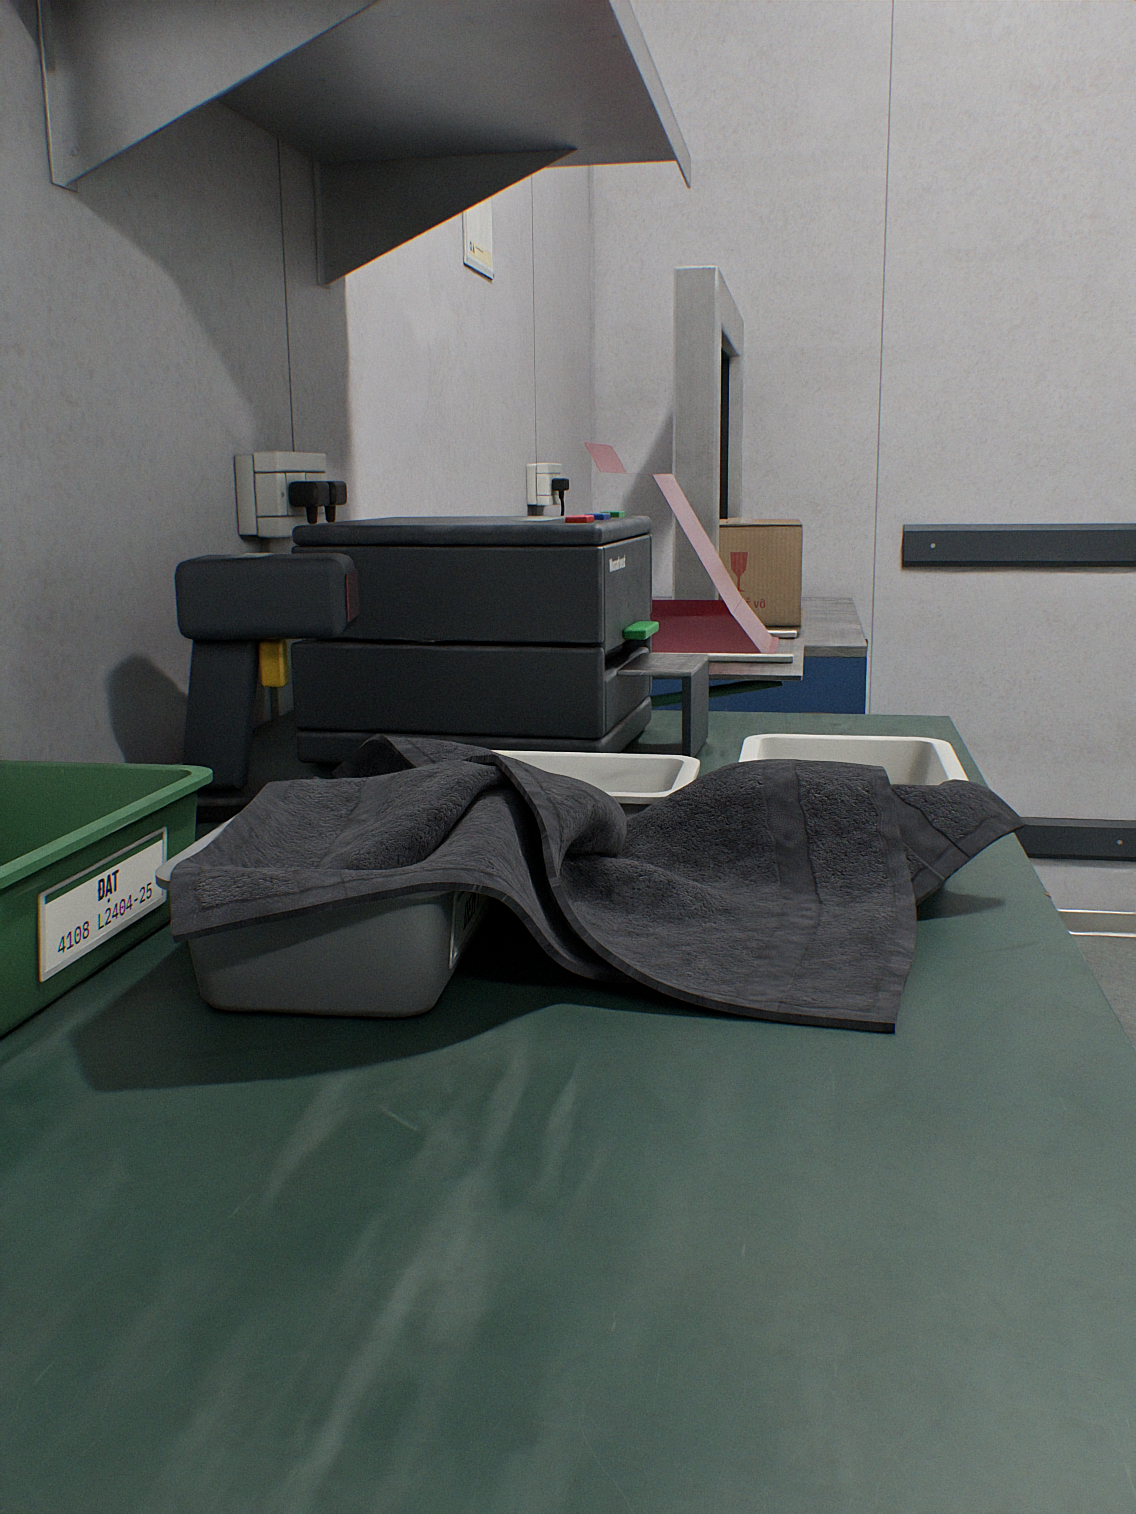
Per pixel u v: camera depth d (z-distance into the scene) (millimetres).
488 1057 500
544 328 2427
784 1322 342
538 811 589
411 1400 314
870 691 2970
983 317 2781
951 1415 307
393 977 526
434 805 616
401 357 1596
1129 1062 490
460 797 620
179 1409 312
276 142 1215
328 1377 323
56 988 552
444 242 1767
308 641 990
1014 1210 392
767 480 2921
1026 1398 313
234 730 854
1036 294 2754
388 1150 431
